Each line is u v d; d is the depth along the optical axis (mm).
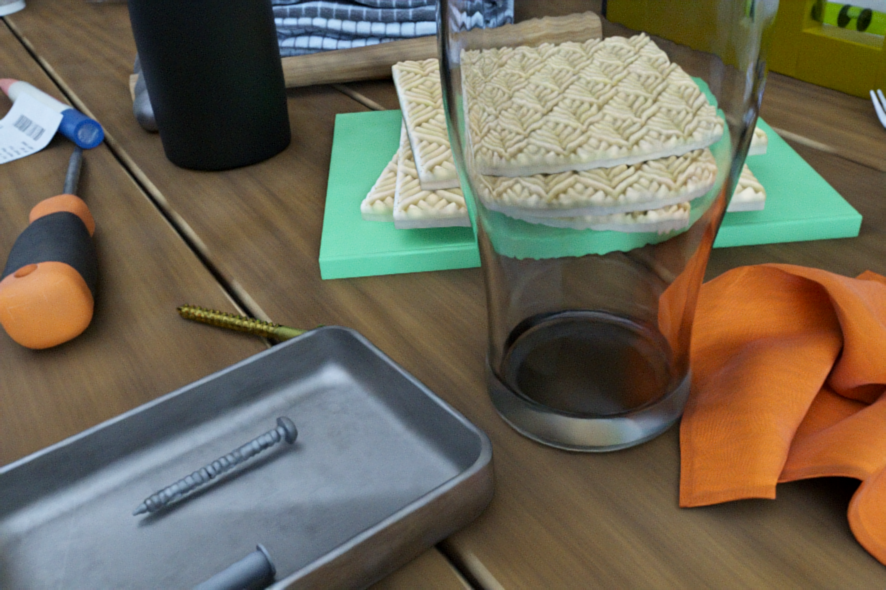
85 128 499
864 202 394
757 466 243
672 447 267
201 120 447
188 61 430
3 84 578
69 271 324
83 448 257
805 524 239
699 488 248
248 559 225
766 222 364
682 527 241
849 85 504
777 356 270
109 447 262
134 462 268
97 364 322
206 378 275
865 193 401
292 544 240
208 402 278
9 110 569
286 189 442
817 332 280
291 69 550
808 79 525
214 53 430
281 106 472
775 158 416
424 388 264
